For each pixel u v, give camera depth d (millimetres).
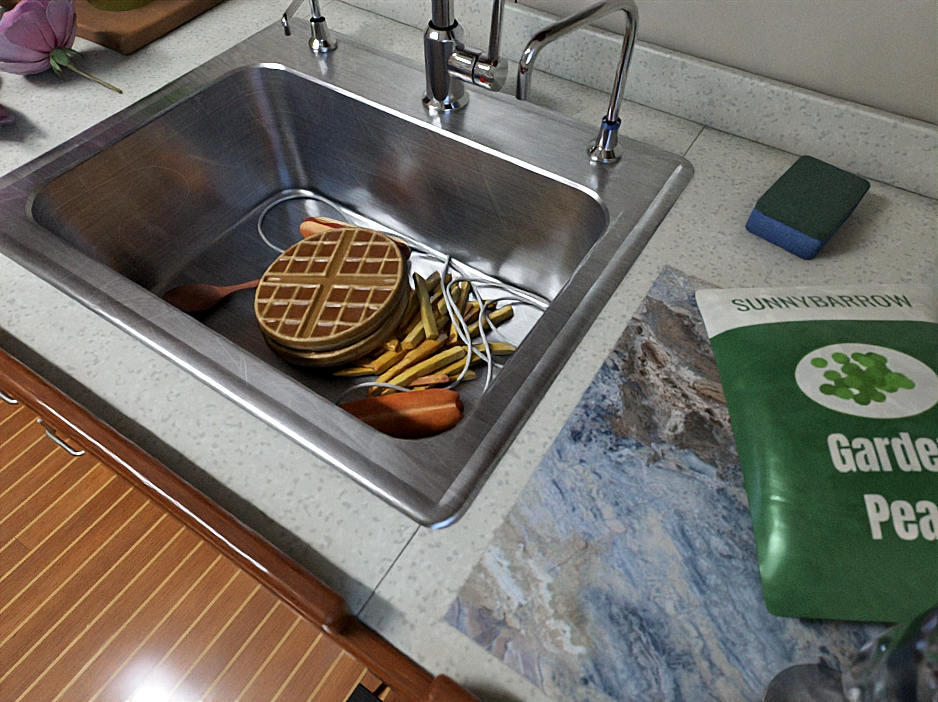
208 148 714
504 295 728
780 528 351
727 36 588
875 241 542
